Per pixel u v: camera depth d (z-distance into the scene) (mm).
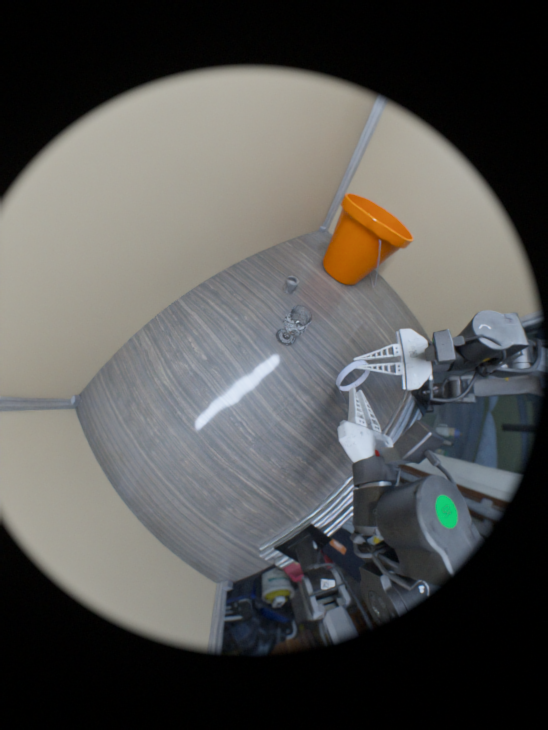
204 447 331
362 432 148
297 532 236
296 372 384
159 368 374
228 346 395
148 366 374
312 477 316
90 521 139
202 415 351
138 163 83
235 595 402
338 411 361
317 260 494
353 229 267
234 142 115
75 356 254
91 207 91
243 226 339
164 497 285
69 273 136
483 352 58
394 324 443
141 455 312
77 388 316
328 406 364
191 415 349
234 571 216
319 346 404
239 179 199
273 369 384
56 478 140
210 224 276
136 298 308
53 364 202
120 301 276
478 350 64
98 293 214
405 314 463
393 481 90
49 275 106
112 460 297
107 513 192
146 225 185
